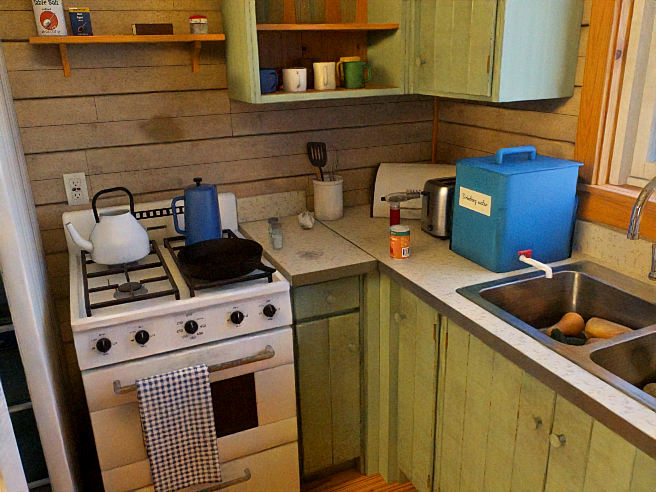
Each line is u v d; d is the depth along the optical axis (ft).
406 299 5.978
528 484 4.596
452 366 5.362
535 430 4.412
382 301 6.366
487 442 5.044
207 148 7.013
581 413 3.938
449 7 5.902
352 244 6.500
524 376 4.430
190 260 5.977
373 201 7.481
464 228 5.891
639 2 5.245
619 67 5.463
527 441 4.522
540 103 6.357
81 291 5.582
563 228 5.713
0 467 3.766
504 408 4.729
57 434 5.034
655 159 6.641
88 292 5.309
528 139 6.616
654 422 3.337
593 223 5.945
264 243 6.610
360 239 6.663
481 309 4.820
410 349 6.072
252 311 5.546
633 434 3.321
